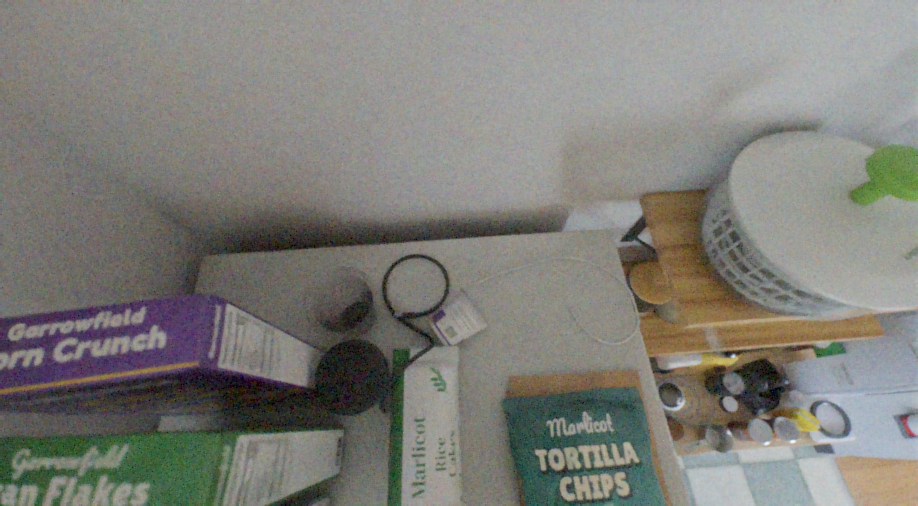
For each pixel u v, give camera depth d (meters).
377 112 0.425
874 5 0.354
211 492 0.225
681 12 0.345
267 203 0.571
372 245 0.614
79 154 0.444
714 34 0.368
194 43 0.335
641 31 0.359
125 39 0.328
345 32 0.336
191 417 0.496
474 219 0.668
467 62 0.375
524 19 0.339
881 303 0.393
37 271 0.390
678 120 0.476
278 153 0.473
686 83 0.421
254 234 0.654
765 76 0.422
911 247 0.403
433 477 0.390
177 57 0.346
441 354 0.496
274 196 0.556
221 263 0.597
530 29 0.348
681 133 0.499
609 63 0.389
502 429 0.493
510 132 0.472
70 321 0.266
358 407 0.412
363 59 0.362
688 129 0.493
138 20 0.314
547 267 0.599
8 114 0.373
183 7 0.307
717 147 0.533
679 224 0.602
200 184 0.516
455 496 0.396
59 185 0.419
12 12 0.299
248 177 0.511
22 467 0.226
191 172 0.492
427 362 0.468
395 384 0.445
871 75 0.434
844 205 0.422
